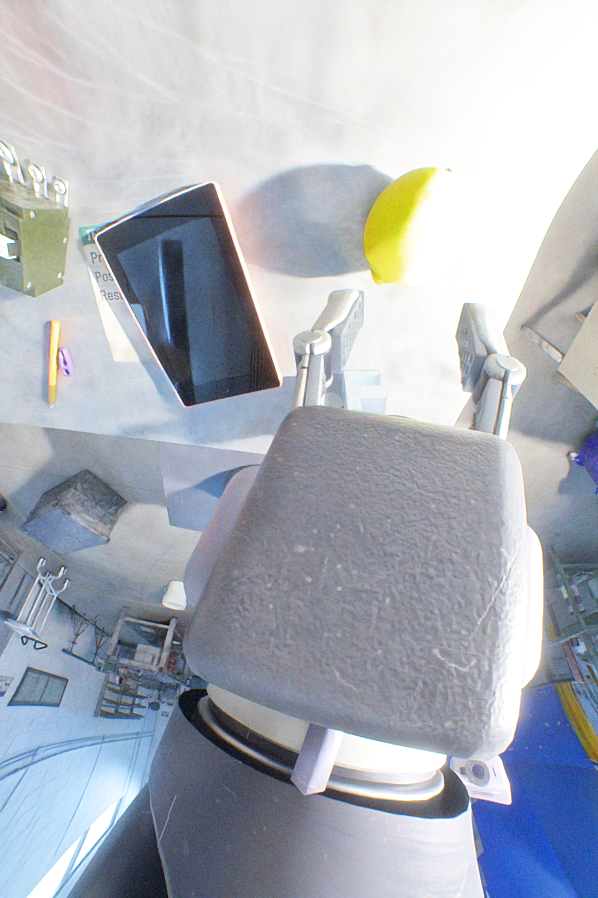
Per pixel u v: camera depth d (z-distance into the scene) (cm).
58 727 411.9
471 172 17.3
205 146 17.4
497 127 15.5
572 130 15.5
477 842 250.2
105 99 15.7
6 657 317.4
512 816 253.8
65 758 428.0
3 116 16.7
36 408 37.2
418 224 16.0
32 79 15.6
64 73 15.3
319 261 24.1
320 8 13.3
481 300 24.9
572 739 276.0
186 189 19.8
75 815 471.4
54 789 410.2
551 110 15.0
